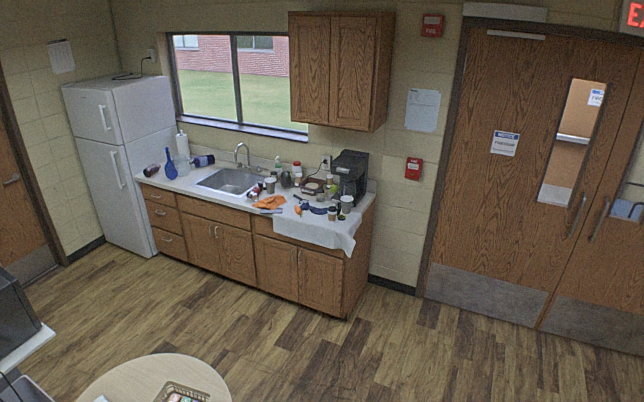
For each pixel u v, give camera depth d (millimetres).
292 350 2523
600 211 2087
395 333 2665
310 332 2670
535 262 2425
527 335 2615
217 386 1483
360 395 2215
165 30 2945
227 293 3029
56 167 3002
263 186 2753
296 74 2249
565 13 1739
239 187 3141
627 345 2348
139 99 2891
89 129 2897
